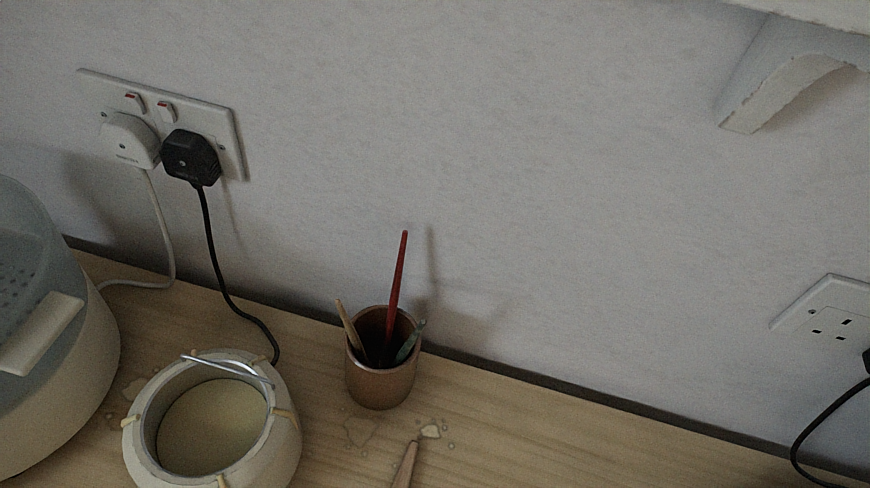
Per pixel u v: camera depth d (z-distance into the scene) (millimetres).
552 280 540
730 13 316
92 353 527
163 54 447
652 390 647
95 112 509
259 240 618
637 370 623
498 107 404
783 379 566
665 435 634
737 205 416
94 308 536
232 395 534
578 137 406
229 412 524
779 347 529
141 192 605
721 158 389
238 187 555
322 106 446
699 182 409
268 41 412
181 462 490
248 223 598
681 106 367
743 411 631
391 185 496
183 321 647
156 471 447
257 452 467
